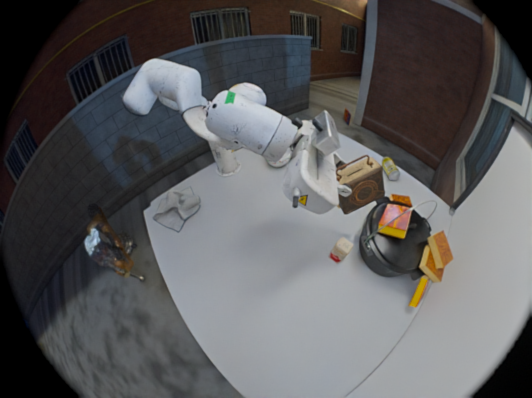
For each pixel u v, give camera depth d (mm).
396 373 177
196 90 295
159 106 1389
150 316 913
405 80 1436
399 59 1293
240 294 450
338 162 328
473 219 328
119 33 926
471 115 750
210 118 213
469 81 674
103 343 588
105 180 1334
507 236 115
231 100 208
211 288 461
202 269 501
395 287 414
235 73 1714
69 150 800
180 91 256
